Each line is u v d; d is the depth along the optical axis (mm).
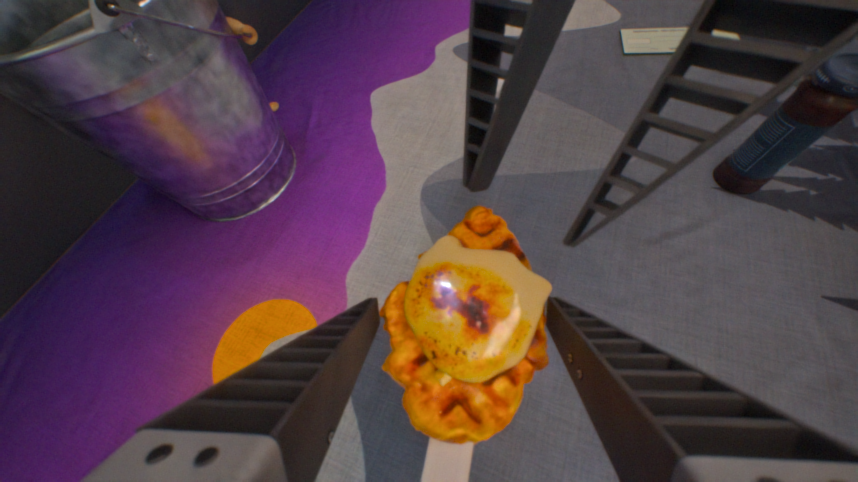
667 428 68
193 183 416
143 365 403
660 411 77
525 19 105
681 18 605
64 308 461
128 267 483
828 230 376
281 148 494
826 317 333
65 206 499
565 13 107
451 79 604
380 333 385
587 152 478
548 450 308
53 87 280
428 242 437
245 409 79
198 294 444
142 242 504
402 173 505
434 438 125
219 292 441
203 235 495
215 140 387
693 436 68
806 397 303
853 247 363
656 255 388
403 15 741
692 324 346
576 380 111
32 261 481
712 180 428
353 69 661
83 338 433
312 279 432
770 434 66
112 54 278
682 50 75
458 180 483
